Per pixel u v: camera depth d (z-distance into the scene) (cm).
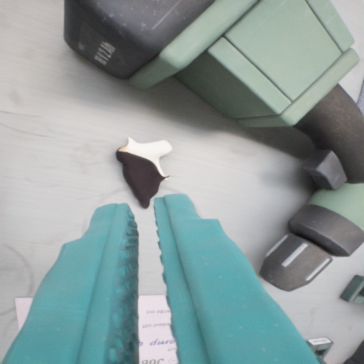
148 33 10.1
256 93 13.8
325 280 31.6
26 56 14.4
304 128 18.3
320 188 23.3
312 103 15.1
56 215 19.7
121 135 18.5
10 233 19.1
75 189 19.3
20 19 13.5
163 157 20.1
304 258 22.4
